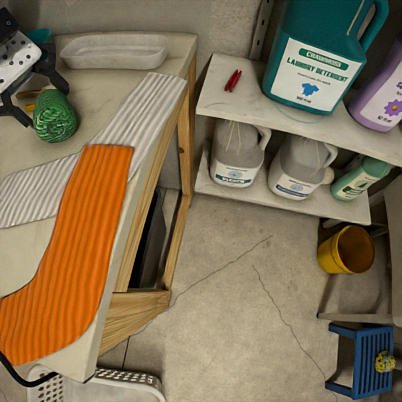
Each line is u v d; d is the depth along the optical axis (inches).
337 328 35.91
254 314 39.86
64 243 9.17
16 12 14.56
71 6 14.71
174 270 38.76
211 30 16.40
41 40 16.11
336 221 41.31
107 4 14.72
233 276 42.78
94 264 8.89
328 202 27.19
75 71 14.47
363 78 16.46
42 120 9.46
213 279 42.46
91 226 9.51
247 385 34.20
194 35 16.65
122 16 15.86
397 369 30.19
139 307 16.25
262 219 47.67
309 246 45.48
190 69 17.95
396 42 9.38
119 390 32.75
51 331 7.59
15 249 9.05
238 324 39.07
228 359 36.32
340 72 11.32
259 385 34.16
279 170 23.75
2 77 8.29
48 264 8.74
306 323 39.01
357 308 39.89
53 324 7.71
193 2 14.19
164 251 44.34
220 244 45.28
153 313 23.51
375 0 7.59
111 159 10.73
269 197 27.16
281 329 38.64
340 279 42.56
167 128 15.01
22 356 6.94
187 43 16.00
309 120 14.99
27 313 7.76
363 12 7.71
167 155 37.24
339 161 28.71
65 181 10.40
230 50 17.95
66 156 11.24
